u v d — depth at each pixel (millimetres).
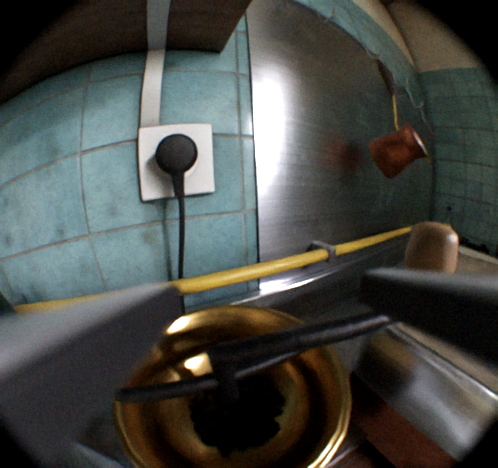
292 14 127
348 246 273
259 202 227
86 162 131
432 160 562
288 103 197
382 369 76
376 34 196
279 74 176
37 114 70
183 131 158
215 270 235
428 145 485
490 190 260
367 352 90
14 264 104
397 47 249
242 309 111
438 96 330
